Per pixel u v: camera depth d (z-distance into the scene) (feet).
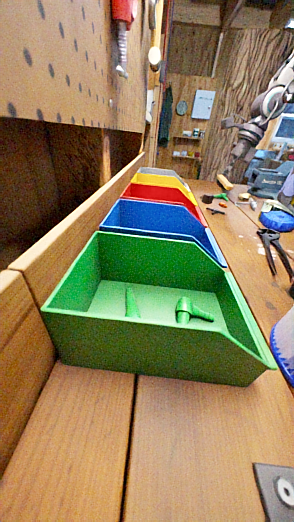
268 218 1.463
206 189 2.470
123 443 0.391
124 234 0.651
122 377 0.496
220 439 0.410
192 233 1.070
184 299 0.655
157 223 1.049
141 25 1.349
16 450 0.370
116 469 0.360
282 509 0.328
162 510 0.325
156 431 0.411
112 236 0.654
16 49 0.295
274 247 1.221
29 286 0.378
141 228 1.076
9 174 0.674
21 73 0.310
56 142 0.880
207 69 8.806
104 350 0.436
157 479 0.354
